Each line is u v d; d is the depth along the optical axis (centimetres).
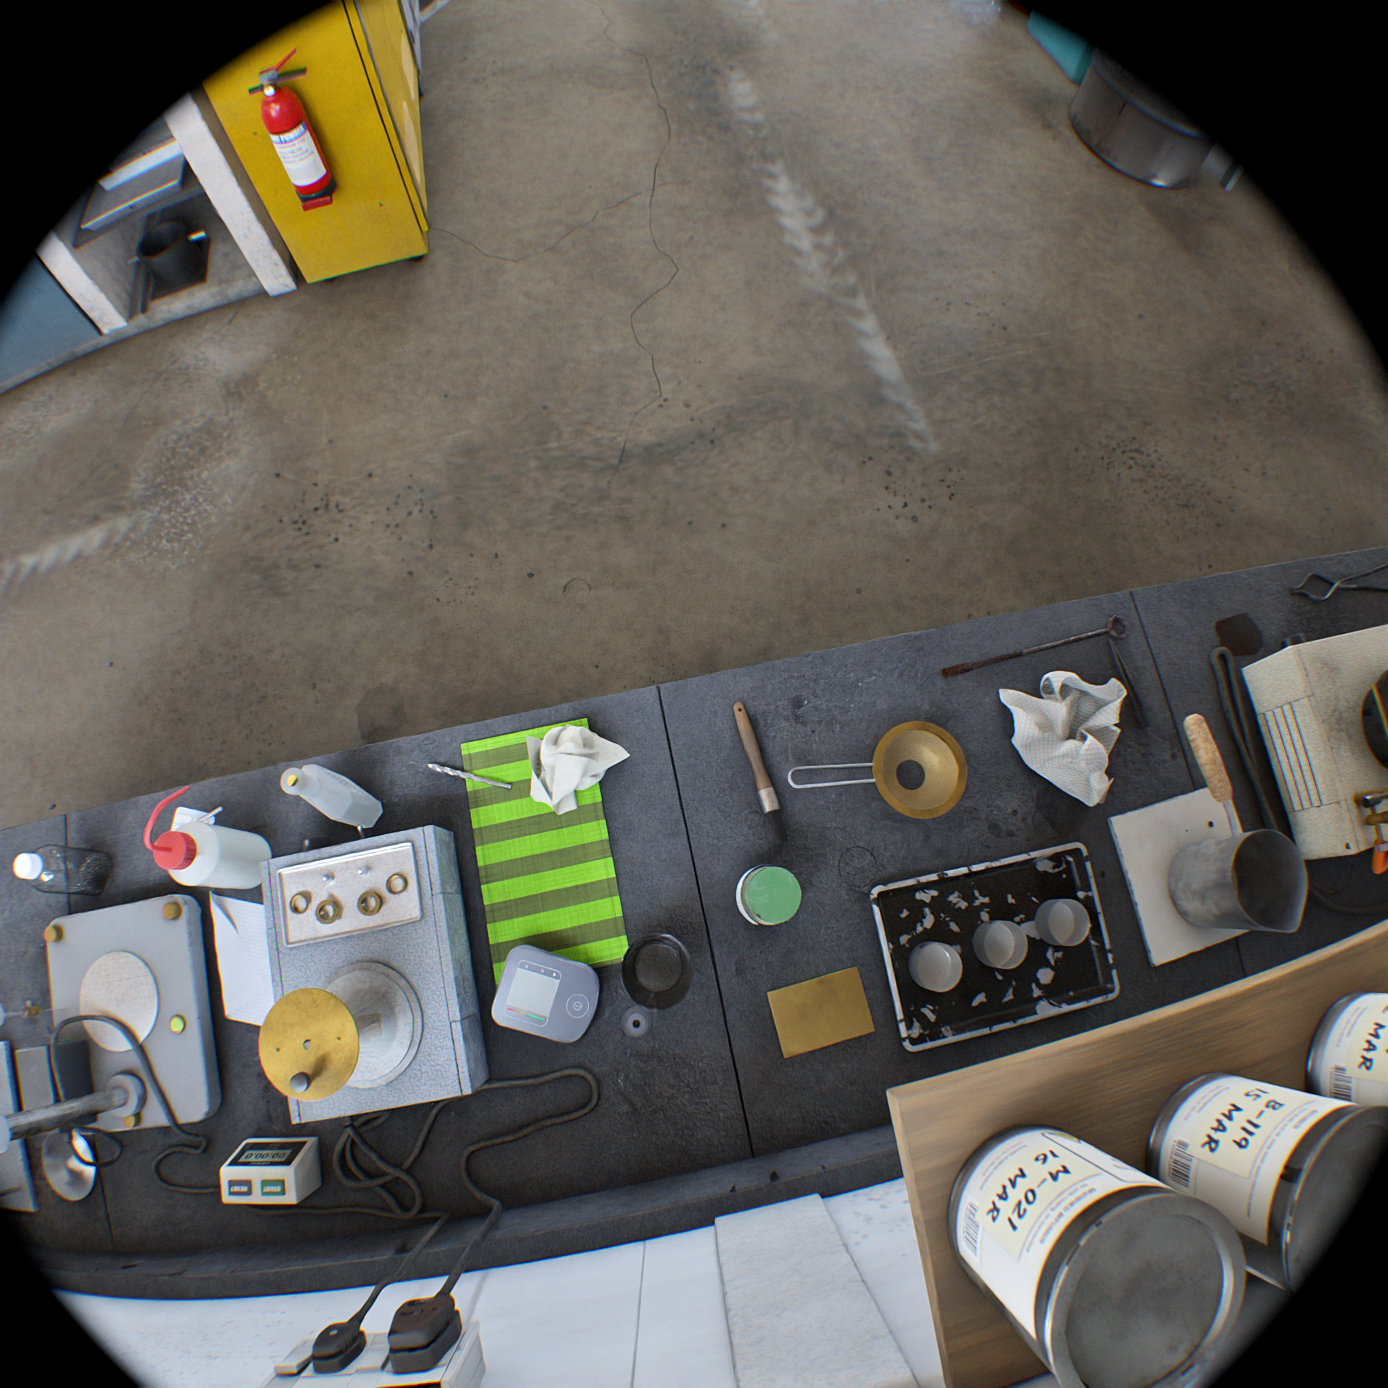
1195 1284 28.3
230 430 201.3
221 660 186.5
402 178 182.2
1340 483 200.1
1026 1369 38.7
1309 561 99.9
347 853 81.7
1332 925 88.7
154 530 194.7
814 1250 62.2
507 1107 84.7
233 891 89.8
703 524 194.3
